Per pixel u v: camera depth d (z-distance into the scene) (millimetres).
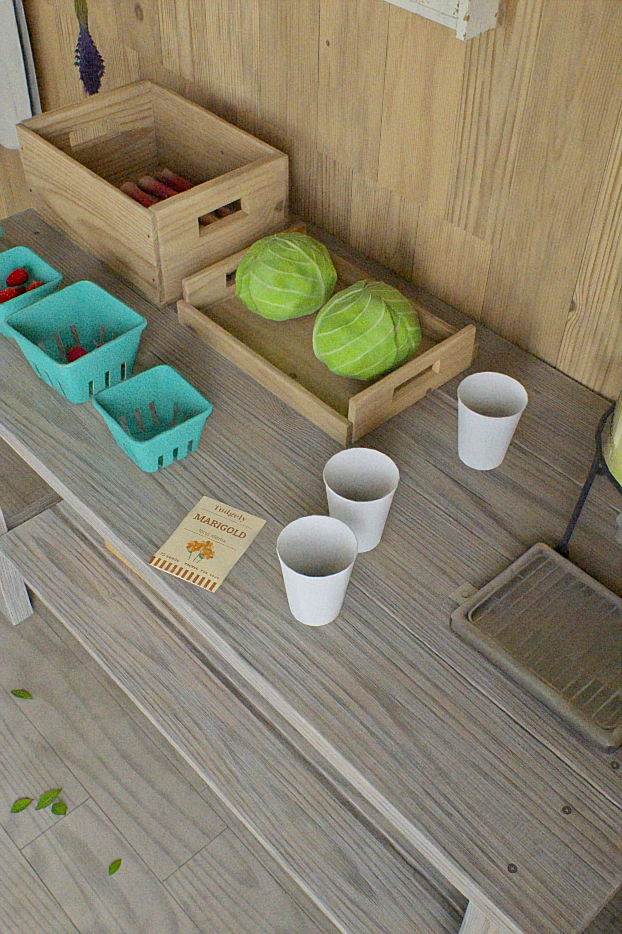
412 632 1010
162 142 1601
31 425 1213
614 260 1158
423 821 870
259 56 1453
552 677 971
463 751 918
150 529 1100
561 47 1073
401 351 1209
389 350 1193
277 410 1240
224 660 1601
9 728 1790
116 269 1422
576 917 815
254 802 1434
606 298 1194
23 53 1888
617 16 1008
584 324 1239
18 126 1435
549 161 1158
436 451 1194
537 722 940
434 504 1135
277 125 1499
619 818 875
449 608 1032
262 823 1412
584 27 1042
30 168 1472
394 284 1432
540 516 1123
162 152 1616
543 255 1235
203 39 1532
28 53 1870
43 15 1856
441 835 862
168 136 1579
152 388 1196
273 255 1270
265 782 1456
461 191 1285
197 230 1346
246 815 1420
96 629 1639
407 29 1221
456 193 1293
